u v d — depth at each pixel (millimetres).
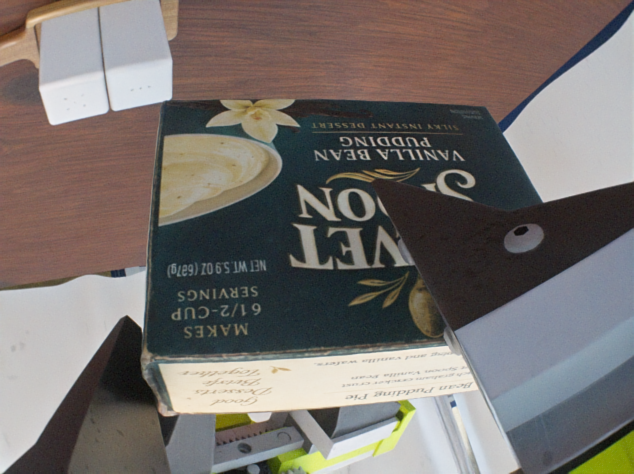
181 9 340
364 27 428
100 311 712
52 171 459
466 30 474
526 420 60
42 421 613
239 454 202
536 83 625
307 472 229
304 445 220
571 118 620
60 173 468
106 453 92
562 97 626
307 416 218
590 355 55
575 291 59
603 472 51
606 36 652
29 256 598
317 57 448
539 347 56
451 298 70
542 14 478
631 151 558
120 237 647
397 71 510
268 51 419
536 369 55
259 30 391
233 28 378
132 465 97
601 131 588
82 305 705
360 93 527
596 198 70
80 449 85
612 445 53
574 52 572
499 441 786
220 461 195
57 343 678
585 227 67
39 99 362
